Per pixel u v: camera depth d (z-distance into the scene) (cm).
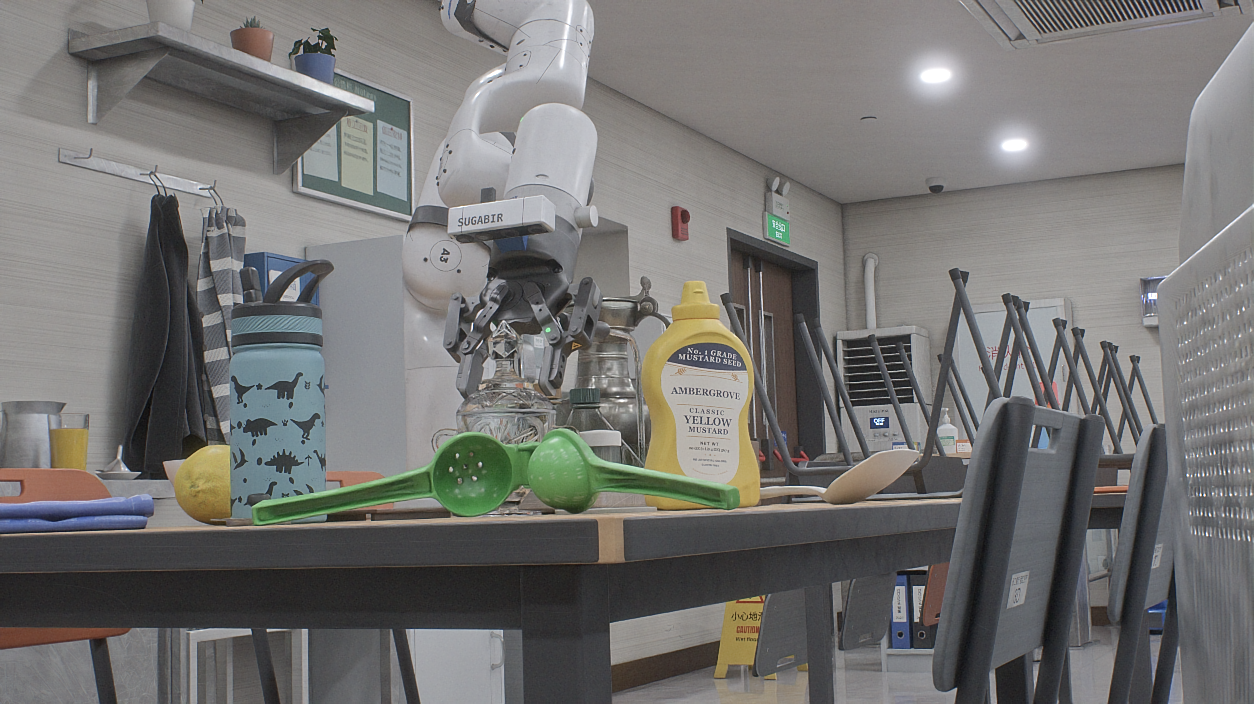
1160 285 92.2
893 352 922.5
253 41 425.3
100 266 400.6
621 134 686.9
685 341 128.3
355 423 464.5
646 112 712.6
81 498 168.2
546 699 89.1
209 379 420.9
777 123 755.1
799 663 353.4
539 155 139.0
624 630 654.6
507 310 133.7
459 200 146.0
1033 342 357.8
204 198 438.2
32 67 384.9
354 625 96.3
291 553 91.4
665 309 715.8
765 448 853.3
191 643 362.7
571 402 169.0
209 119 442.5
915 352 905.5
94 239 399.4
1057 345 404.0
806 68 660.8
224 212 430.5
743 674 692.0
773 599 331.5
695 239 753.4
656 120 722.0
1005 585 106.1
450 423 172.1
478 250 167.8
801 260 890.3
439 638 463.8
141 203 415.6
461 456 113.8
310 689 456.9
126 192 410.9
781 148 808.7
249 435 118.8
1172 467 90.9
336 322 470.3
